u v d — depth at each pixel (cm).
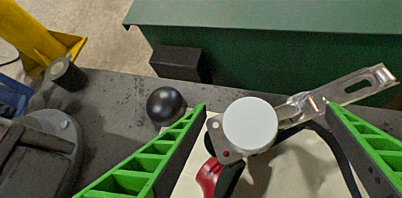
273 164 26.6
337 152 23.0
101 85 40.1
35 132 23.8
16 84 140.5
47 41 171.3
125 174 9.1
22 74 196.0
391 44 32.3
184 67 44.9
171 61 46.1
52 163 25.2
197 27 39.7
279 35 37.1
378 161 7.9
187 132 12.2
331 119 12.5
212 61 50.6
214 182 21.6
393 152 8.3
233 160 14.3
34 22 162.2
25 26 155.5
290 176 25.6
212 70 54.3
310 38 35.7
